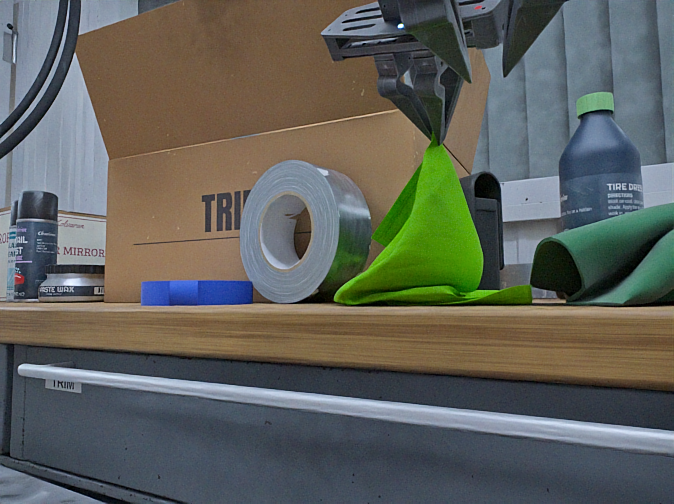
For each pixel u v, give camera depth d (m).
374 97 0.544
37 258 0.886
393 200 0.534
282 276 0.508
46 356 0.542
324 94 0.565
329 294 0.502
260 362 0.402
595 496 0.280
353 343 0.330
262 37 0.571
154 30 0.623
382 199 0.540
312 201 0.486
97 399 0.496
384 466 0.343
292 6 0.545
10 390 0.582
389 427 0.343
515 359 0.280
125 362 0.479
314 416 0.373
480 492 0.311
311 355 0.345
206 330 0.394
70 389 0.517
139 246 0.689
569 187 0.503
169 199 0.672
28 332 0.513
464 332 0.295
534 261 0.354
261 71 0.586
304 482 0.373
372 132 0.550
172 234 0.665
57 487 0.423
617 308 0.277
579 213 0.492
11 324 0.530
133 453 0.466
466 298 0.353
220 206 0.633
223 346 0.384
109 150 0.720
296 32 0.554
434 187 0.395
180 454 0.437
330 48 0.415
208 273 0.634
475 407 0.316
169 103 0.652
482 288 0.486
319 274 0.475
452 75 0.400
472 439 0.316
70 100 1.540
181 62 0.624
